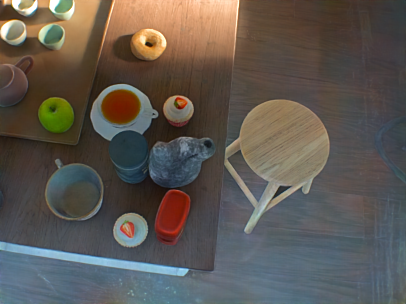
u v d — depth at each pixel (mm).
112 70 933
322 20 1990
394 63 1929
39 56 928
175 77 939
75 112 881
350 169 1694
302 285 1498
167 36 981
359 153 1726
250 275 1498
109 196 821
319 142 1230
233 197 1607
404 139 1772
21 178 819
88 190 815
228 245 1534
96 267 1463
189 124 896
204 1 1033
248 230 1530
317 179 1665
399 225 1617
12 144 845
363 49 1943
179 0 1027
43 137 853
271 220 1584
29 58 859
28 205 800
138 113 840
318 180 1663
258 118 1244
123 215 770
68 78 911
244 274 1498
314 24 1975
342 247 1565
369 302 1492
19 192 808
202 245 799
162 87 926
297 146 1221
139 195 827
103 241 786
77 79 912
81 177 808
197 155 739
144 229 759
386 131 1779
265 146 1212
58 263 1456
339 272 1527
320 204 1625
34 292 1411
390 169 1710
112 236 791
